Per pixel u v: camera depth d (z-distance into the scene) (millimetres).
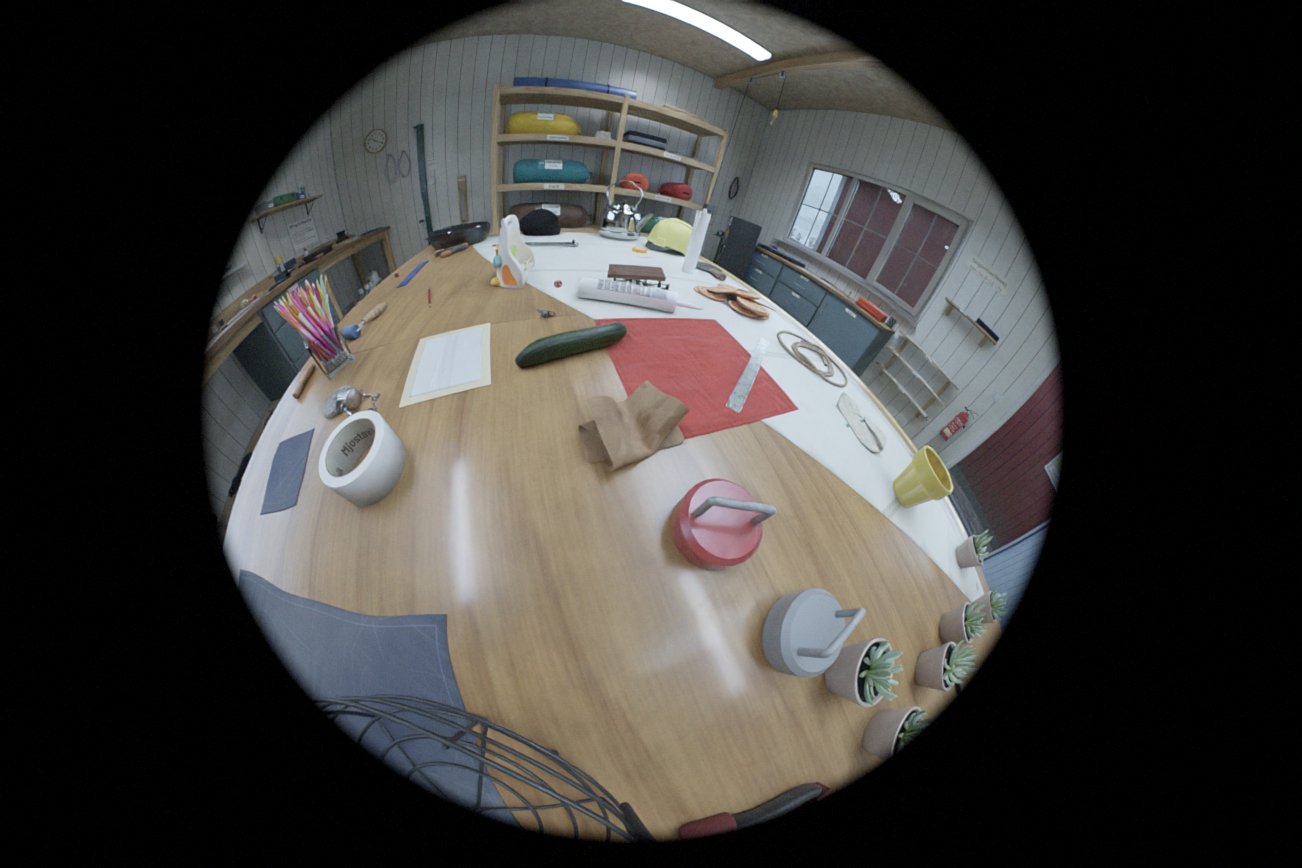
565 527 215
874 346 1530
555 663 132
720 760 72
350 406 226
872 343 1466
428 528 180
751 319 633
